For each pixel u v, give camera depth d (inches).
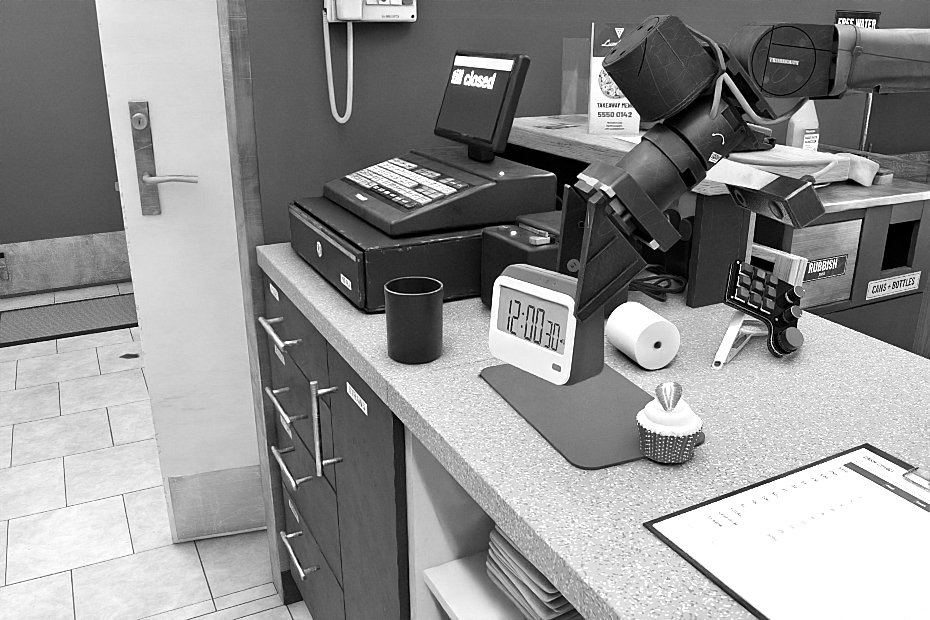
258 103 62.05
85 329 146.36
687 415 32.50
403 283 44.11
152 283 76.23
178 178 71.44
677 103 24.45
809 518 29.07
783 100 87.41
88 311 155.80
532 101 73.09
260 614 76.14
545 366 27.14
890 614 24.14
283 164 64.44
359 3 60.20
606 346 45.20
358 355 44.61
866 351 44.52
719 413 37.45
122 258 170.82
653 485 31.62
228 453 84.31
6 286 161.73
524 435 35.48
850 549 27.28
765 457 33.61
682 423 32.43
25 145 155.59
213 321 79.22
